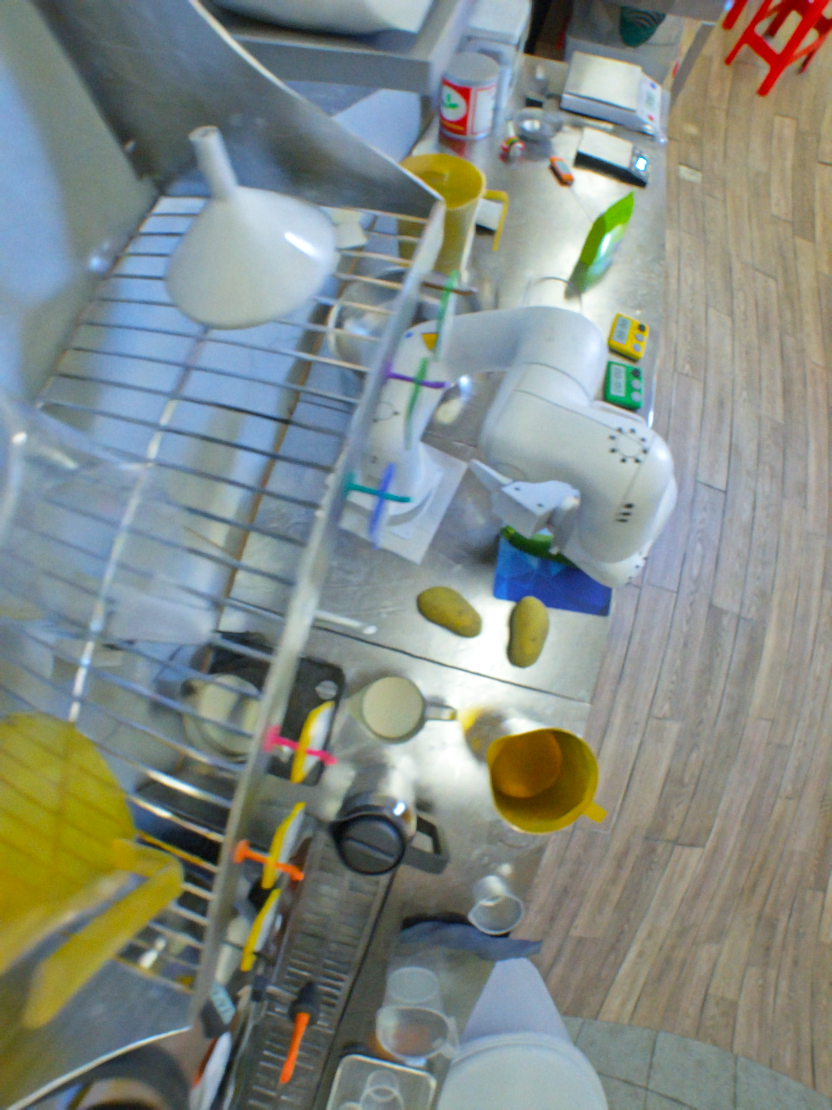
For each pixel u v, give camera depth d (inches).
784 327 71.46
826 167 79.08
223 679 26.59
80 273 12.13
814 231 76.01
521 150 38.58
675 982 54.15
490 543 32.85
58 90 9.09
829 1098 51.86
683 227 74.62
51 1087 7.37
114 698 21.74
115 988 9.20
